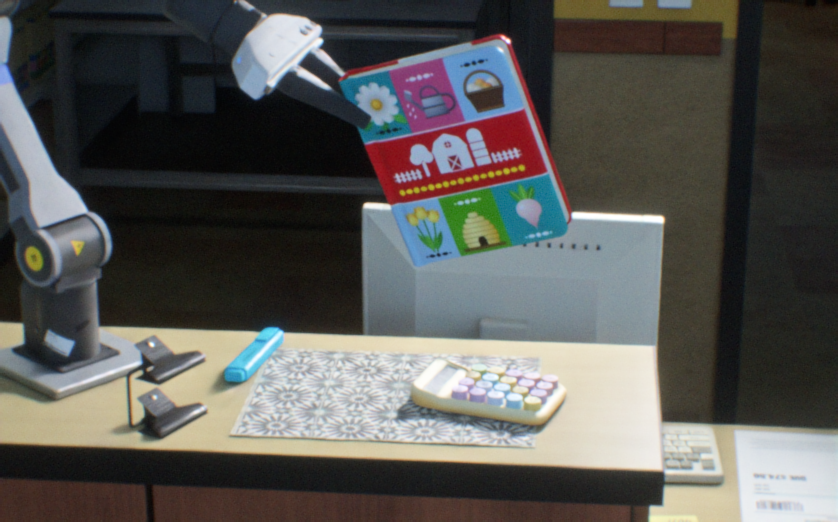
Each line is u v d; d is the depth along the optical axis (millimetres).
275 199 6101
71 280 1973
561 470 1792
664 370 4123
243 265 5496
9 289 5300
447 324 2219
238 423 1880
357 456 1811
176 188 6213
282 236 5747
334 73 1773
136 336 2105
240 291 5289
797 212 5984
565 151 3975
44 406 1921
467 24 5345
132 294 5264
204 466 1826
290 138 6793
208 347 2074
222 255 5579
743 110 3898
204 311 5140
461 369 1976
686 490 2430
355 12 5449
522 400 1898
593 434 1860
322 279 5384
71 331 1983
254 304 5192
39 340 2012
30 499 2004
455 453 1818
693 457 2469
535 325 2204
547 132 3953
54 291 1962
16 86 5615
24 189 1957
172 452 1824
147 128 6916
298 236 5747
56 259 1936
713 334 4084
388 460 1806
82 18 5456
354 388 1963
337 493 1968
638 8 3859
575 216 2200
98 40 6440
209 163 6489
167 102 7130
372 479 1814
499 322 2189
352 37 5403
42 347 2002
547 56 3898
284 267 5480
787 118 7071
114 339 2067
